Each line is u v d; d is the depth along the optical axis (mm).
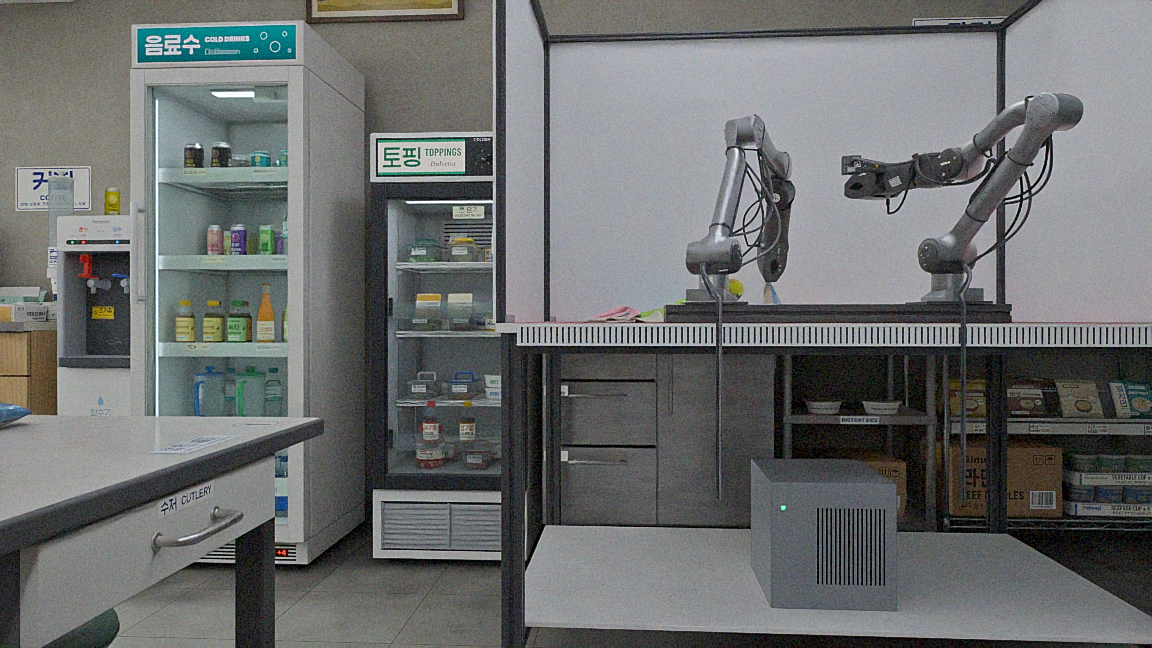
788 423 2868
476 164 2846
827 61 2573
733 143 1855
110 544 711
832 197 2573
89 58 3574
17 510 618
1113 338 1592
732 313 1693
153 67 2826
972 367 3326
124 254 3138
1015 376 3209
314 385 2885
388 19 3464
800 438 3373
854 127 2567
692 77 2605
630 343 1660
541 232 2559
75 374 3040
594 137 2629
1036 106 1475
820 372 3367
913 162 1743
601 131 2627
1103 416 2939
